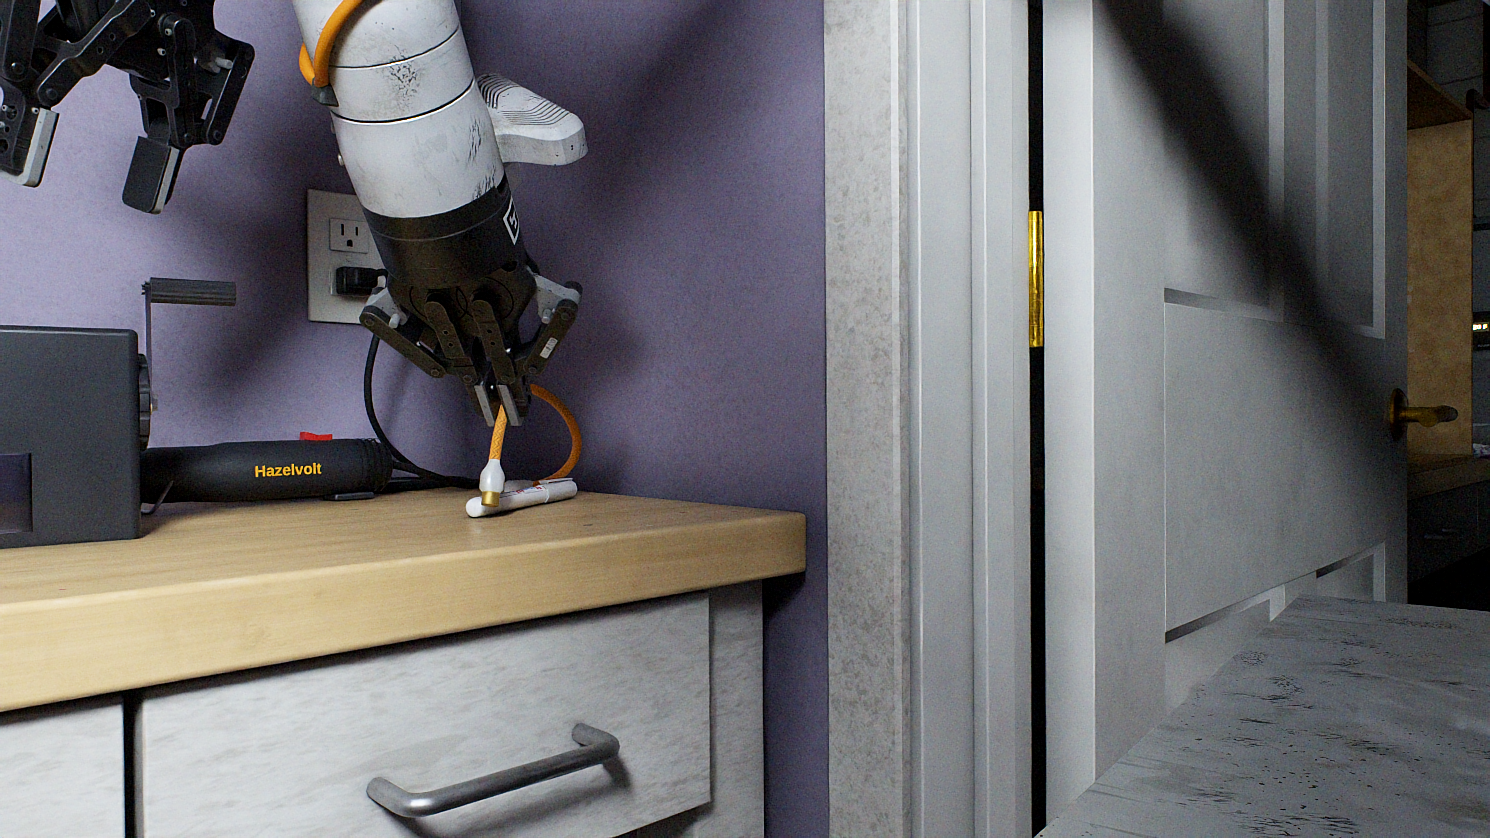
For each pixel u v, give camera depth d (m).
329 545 0.504
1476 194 3.365
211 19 0.536
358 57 0.444
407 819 0.471
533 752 0.518
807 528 0.662
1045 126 0.677
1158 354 0.730
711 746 0.627
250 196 0.848
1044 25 0.676
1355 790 0.333
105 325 0.776
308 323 0.881
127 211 0.786
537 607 0.505
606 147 0.814
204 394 0.824
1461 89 3.391
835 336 0.624
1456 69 3.400
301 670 0.438
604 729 0.549
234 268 0.840
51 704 0.378
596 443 0.829
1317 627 0.573
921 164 0.596
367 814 0.458
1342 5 1.077
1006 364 0.640
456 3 0.977
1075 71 0.662
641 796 0.566
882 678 0.601
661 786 0.576
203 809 0.411
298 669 0.437
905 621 0.597
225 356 0.835
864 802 0.613
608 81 0.811
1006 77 0.639
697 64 0.734
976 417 0.629
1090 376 0.657
